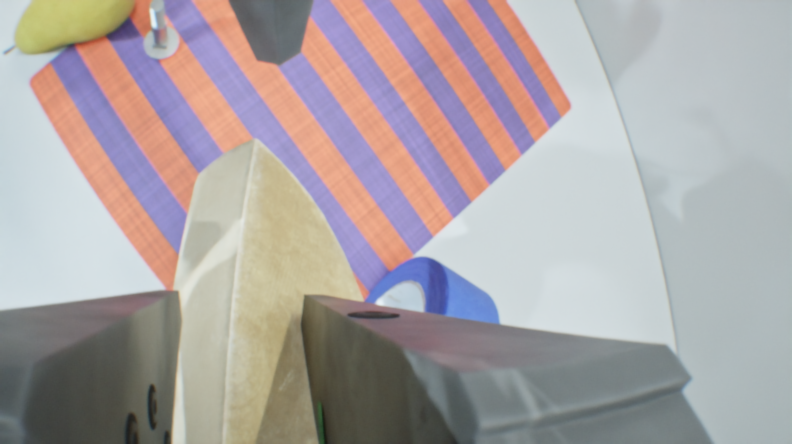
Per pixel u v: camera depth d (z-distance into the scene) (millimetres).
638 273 465
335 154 336
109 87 274
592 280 436
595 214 437
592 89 438
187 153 297
